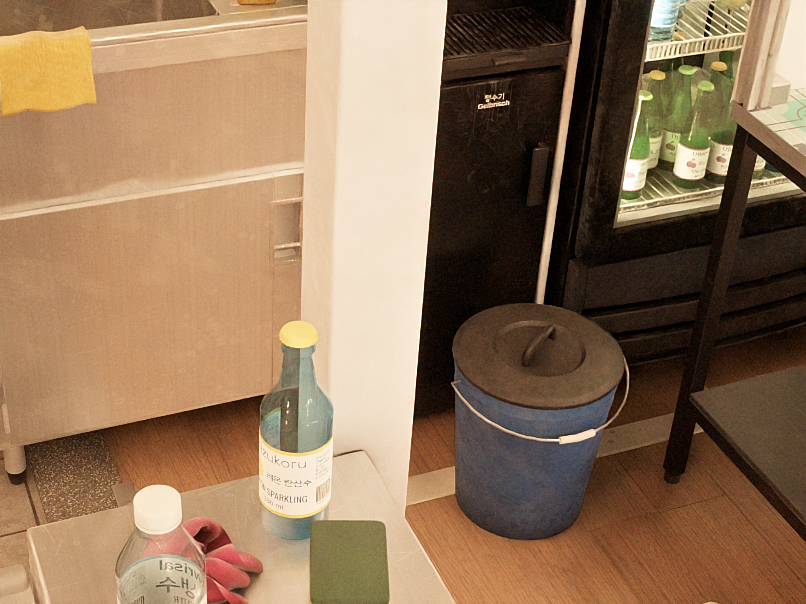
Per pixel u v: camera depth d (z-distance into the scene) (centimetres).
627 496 274.1
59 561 122.1
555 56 244.9
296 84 238.2
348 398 132.2
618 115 251.0
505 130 253.3
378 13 110.7
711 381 305.3
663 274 279.7
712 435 260.0
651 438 287.9
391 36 112.4
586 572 257.0
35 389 249.3
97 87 224.2
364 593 116.9
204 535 123.2
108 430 280.5
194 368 260.8
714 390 265.5
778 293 296.6
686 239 275.1
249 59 232.1
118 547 123.9
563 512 260.9
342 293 124.9
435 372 279.6
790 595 255.5
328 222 121.7
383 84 114.6
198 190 240.0
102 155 231.2
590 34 249.8
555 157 261.7
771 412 261.2
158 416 266.1
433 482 273.2
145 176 236.5
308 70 119.3
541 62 250.0
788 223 284.1
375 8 110.4
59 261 236.9
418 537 261.6
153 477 270.3
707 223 274.9
